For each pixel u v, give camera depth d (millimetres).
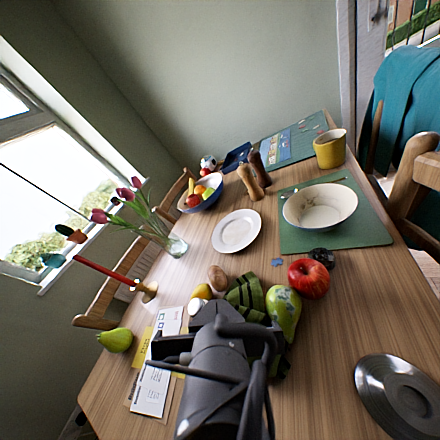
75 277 843
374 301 261
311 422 218
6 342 638
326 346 257
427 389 151
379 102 597
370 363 219
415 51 449
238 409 86
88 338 844
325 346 258
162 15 885
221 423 79
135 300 633
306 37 815
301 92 981
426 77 403
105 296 630
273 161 735
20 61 835
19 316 675
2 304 645
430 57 406
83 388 483
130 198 438
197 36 912
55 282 779
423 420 142
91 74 1088
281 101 1040
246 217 571
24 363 665
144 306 578
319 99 984
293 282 293
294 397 241
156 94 1201
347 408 209
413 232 338
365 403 202
